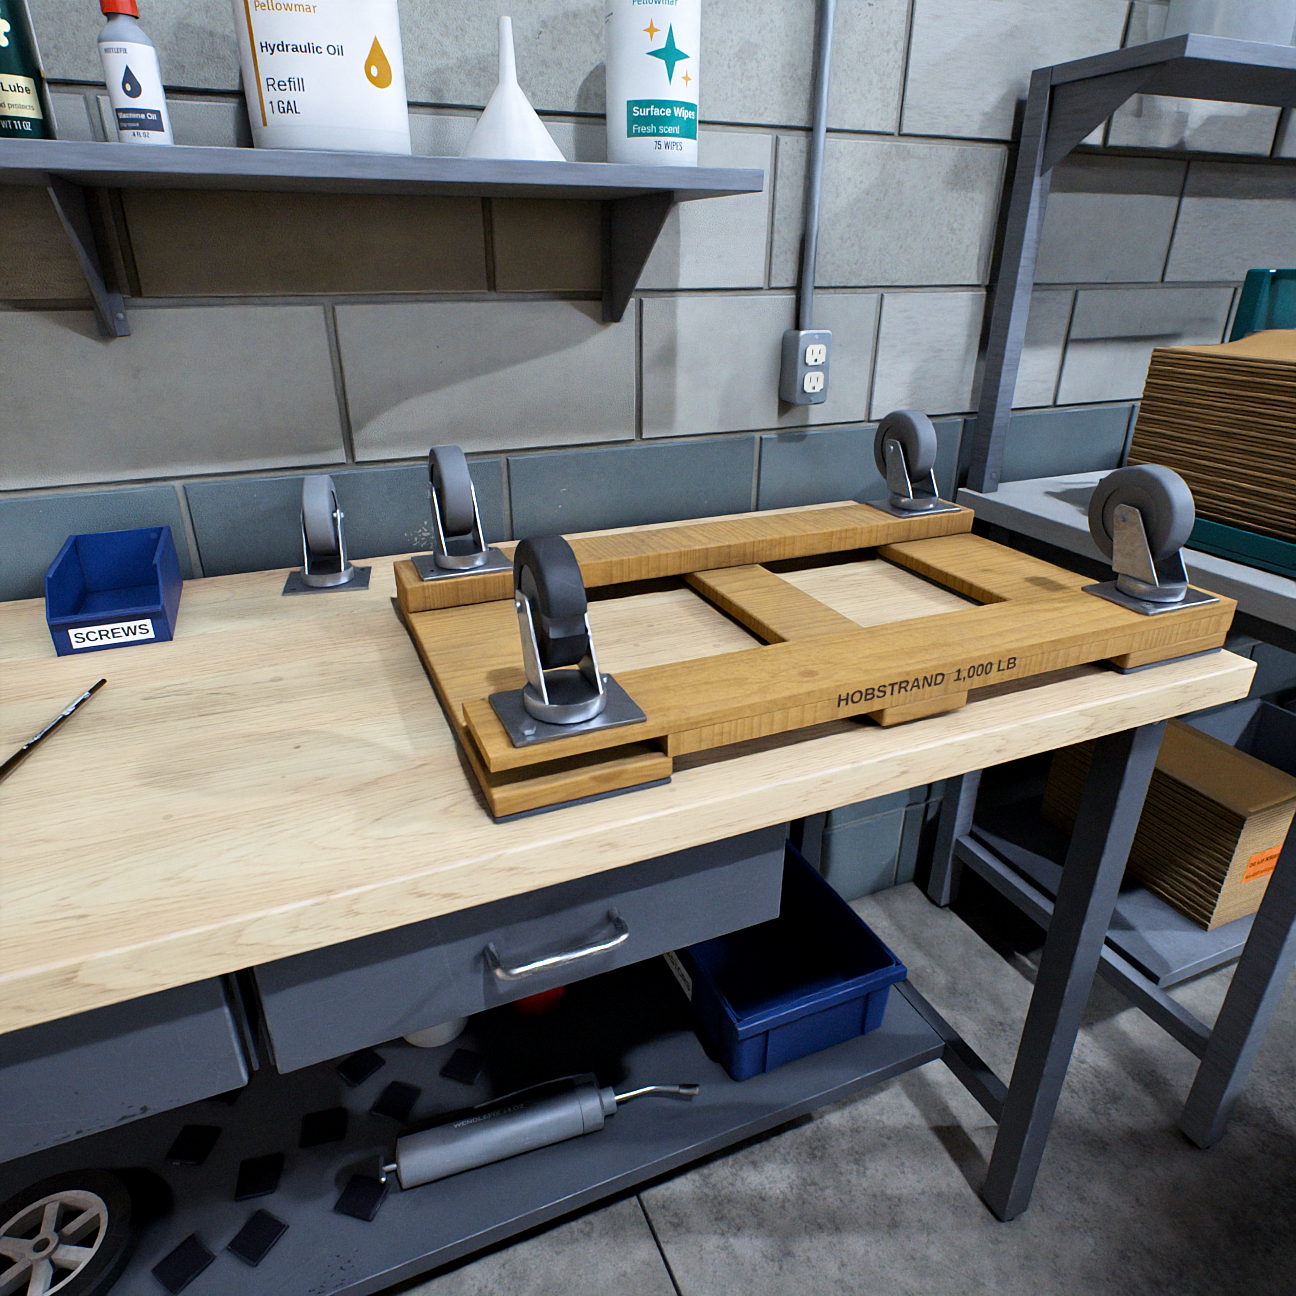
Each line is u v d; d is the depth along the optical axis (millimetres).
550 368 1172
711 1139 1147
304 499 1023
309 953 592
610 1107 1149
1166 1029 1363
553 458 1223
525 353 1151
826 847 1764
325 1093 1208
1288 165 1555
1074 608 842
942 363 1422
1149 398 1241
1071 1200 1271
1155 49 1086
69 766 686
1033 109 1262
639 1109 1185
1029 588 984
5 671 844
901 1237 1223
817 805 691
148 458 1027
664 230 1162
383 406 1107
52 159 723
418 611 916
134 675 836
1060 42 1285
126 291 956
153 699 790
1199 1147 1342
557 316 1149
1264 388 1096
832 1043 1272
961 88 1251
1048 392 1535
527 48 1019
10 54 756
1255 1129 1374
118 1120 583
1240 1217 1248
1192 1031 1320
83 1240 1027
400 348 1089
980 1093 1241
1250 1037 1233
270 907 538
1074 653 793
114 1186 1053
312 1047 624
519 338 1141
